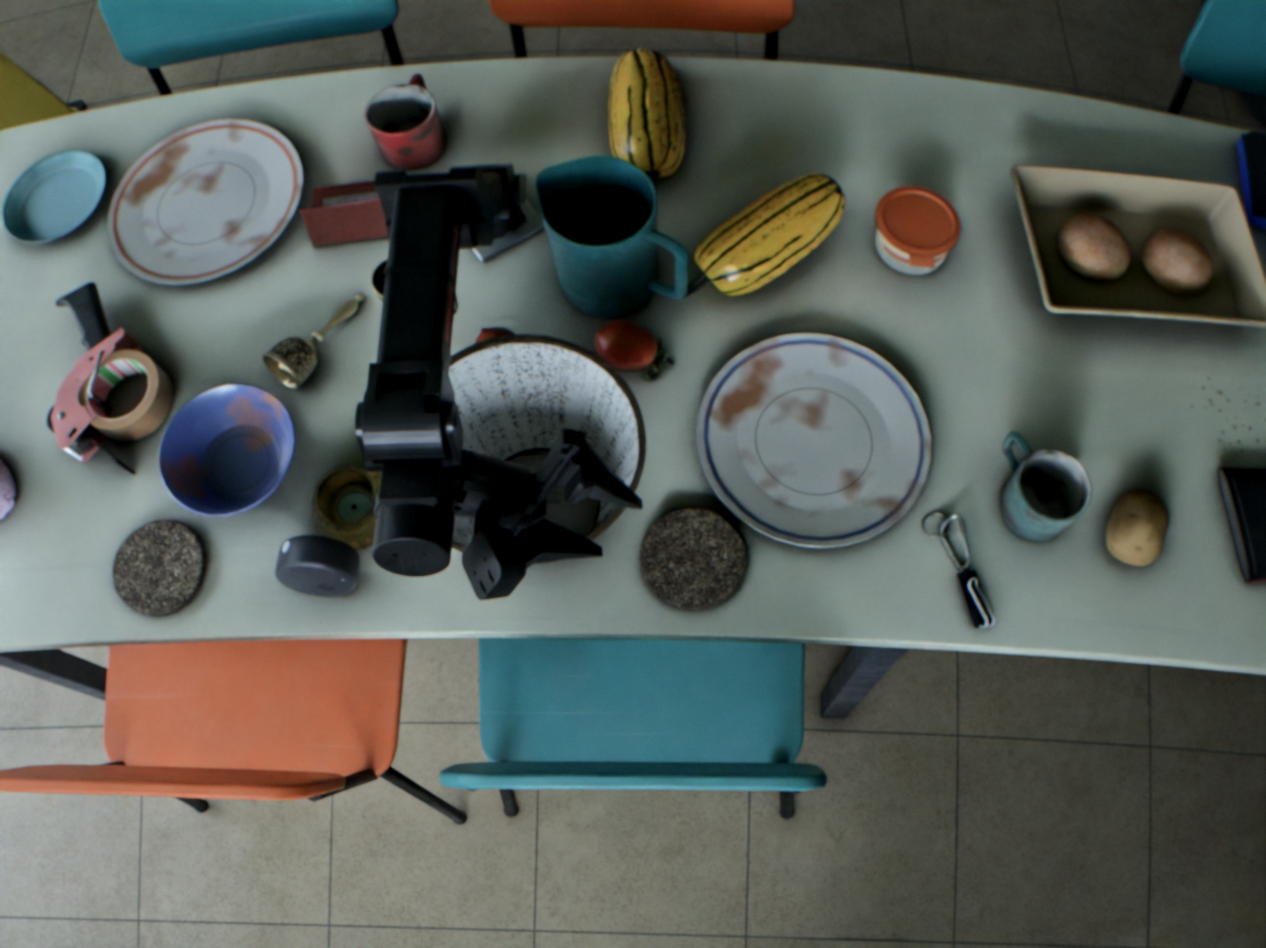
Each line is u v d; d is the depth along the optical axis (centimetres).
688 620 141.2
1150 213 133.4
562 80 140.1
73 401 140.8
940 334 137.3
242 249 143.2
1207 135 132.2
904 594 138.9
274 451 143.8
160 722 176.8
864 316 138.1
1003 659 210.5
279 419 140.6
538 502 112.3
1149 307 134.2
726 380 138.1
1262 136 126.8
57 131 146.5
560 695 171.7
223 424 143.6
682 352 140.2
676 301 140.0
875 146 136.9
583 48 213.0
